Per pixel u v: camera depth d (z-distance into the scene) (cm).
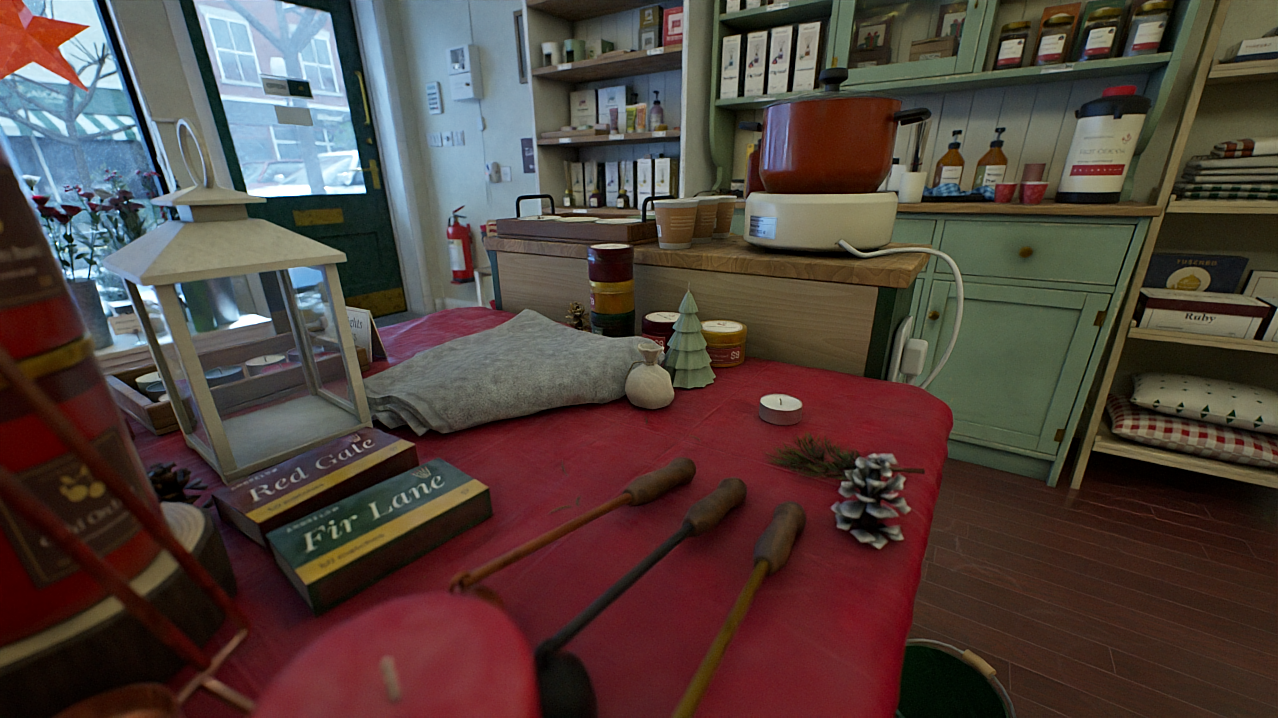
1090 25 144.5
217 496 32.7
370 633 13.4
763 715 21.2
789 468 38.9
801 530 31.3
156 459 41.6
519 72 281.5
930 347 169.7
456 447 42.7
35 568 19.5
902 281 53.1
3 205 18.1
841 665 23.3
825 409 48.5
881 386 52.7
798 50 185.7
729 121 220.1
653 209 232.1
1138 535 141.0
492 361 49.7
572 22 253.5
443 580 28.6
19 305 18.4
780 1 189.9
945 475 170.0
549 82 248.8
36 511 14.4
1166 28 147.7
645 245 73.0
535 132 247.7
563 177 269.8
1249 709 95.6
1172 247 164.0
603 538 31.7
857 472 32.5
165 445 43.8
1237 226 155.0
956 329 58.4
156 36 234.0
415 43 321.7
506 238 84.1
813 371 57.9
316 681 12.1
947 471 172.3
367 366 60.2
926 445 42.0
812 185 58.5
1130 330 150.0
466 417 44.6
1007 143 176.3
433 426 43.5
